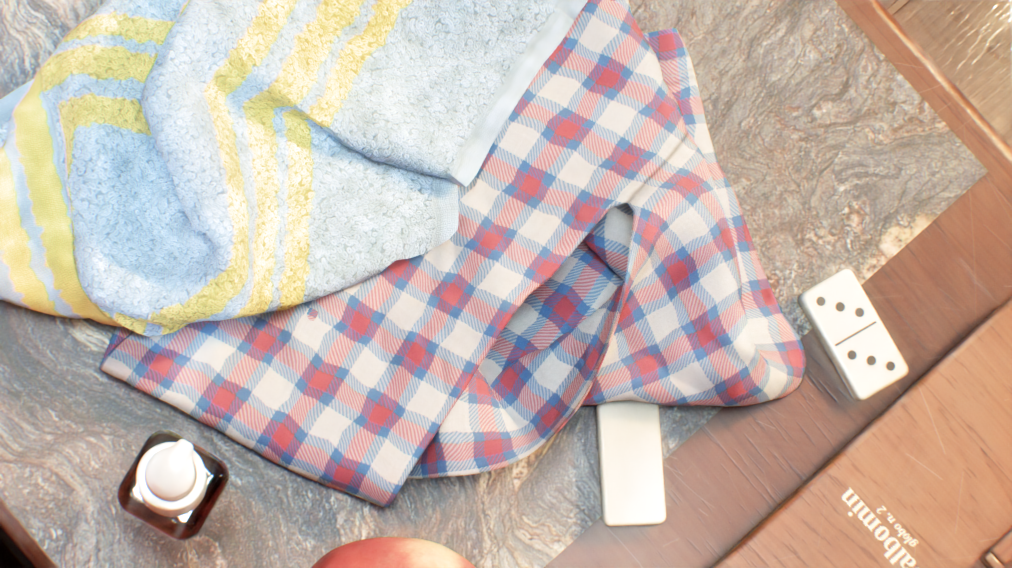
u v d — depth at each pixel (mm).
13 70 962
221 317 917
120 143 934
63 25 968
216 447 944
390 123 945
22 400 940
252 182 922
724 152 985
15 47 964
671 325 947
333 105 937
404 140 945
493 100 964
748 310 971
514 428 941
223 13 917
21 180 932
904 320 982
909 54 1002
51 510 934
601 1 978
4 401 940
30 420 939
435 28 959
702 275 943
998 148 998
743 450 966
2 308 946
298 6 939
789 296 977
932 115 996
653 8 992
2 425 938
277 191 932
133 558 934
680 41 982
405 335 944
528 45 970
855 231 984
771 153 987
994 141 999
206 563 936
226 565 937
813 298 969
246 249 910
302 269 931
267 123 939
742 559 942
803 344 976
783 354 964
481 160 955
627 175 952
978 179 993
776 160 986
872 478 953
